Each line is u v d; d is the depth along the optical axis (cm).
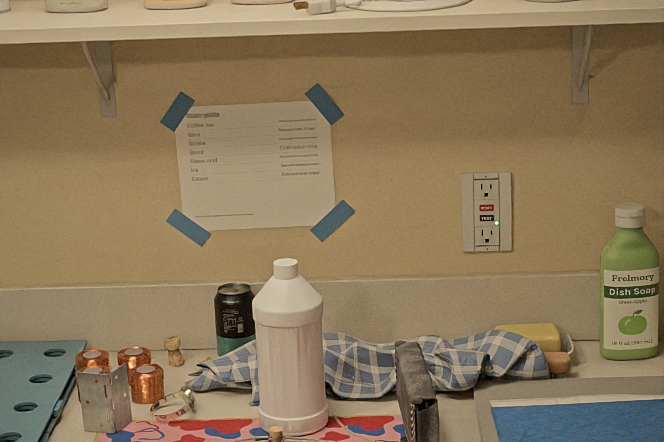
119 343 245.6
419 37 232.6
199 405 226.1
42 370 233.6
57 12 221.4
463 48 232.8
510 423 212.6
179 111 236.9
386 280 241.1
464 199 238.5
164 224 242.1
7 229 243.3
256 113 236.6
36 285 244.8
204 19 212.9
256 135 237.5
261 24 210.7
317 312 212.0
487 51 232.8
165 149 238.8
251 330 238.7
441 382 225.5
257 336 213.8
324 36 233.1
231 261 243.3
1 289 244.0
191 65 235.1
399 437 213.6
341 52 233.7
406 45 233.0
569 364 227.5
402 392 209.8
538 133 235.9
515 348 225.6
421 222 240.4
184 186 240.1
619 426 210.5
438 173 238.1
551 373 227.6
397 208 239.9
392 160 237.9
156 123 237.8
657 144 235.6
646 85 233.2
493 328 242.5
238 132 237.5
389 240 241.3
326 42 233.4
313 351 212.9
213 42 234.0
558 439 205.3
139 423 221.0
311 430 215.1
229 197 240.3
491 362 226.0
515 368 225.8
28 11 223.8
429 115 235.8
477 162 237.4
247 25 210.8
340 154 237.9
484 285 240.7
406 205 239.7
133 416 223.5
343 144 237.5
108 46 234.5
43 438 215.6
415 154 237.5
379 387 226.8
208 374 228.7
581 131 235.5
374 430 215.9
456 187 238.6
